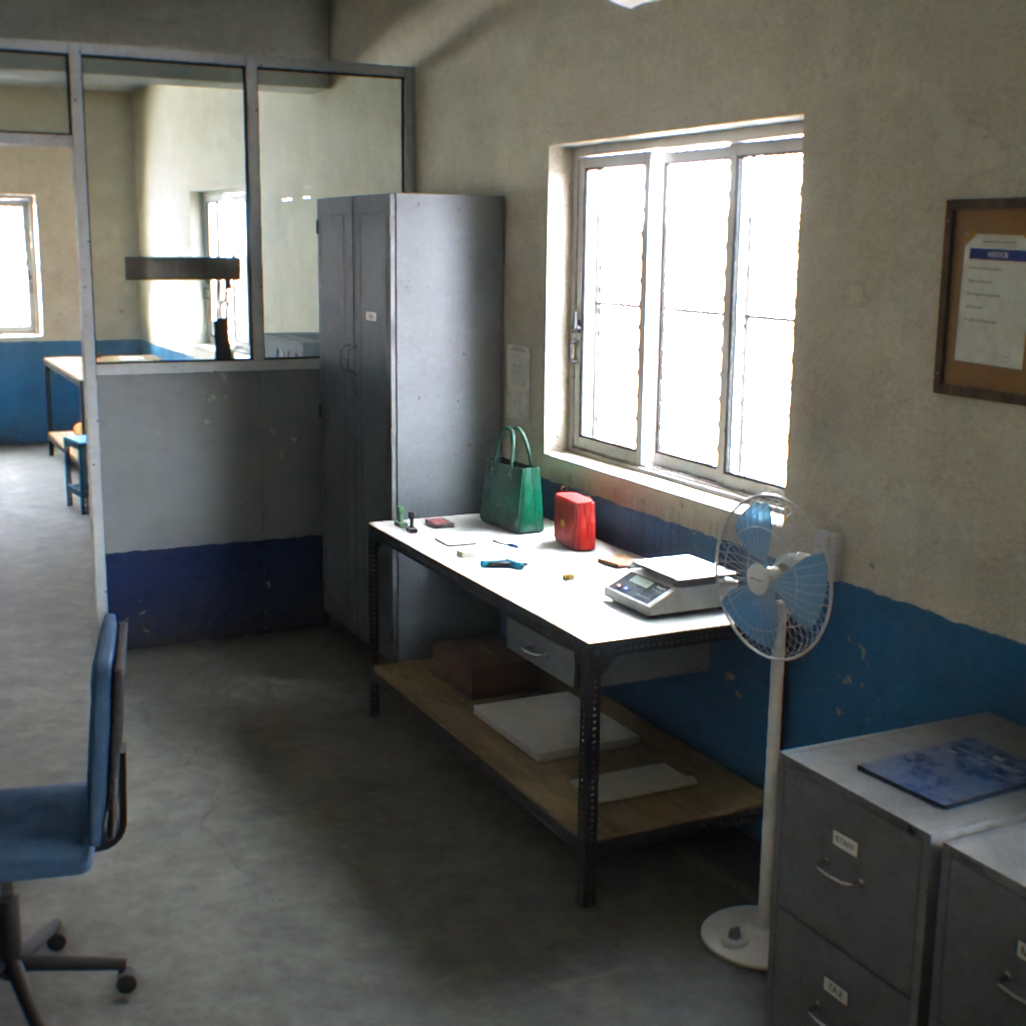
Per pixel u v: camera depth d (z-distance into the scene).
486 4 5.369
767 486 4.177
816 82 3.616
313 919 3.629
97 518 5.807
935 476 3.329
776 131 3.951
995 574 3.176
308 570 6.284
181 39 6.724
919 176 3.299
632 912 3.689
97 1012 3.181
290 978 3.338
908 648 3.463
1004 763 2.867
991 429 3.153
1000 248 3.069
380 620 5.596
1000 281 3.076
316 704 5.313
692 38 4.116
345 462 5.843
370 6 6.502
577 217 5.059
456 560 4.469
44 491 9.697
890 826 2.642
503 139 5.325
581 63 4.731
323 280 5.923
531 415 5.290
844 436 3.624
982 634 3.228
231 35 6.828
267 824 4.216
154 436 5.855
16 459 11.077
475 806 4.370
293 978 3.338
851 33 3.478
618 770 4.162
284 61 5.809
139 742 4.889
